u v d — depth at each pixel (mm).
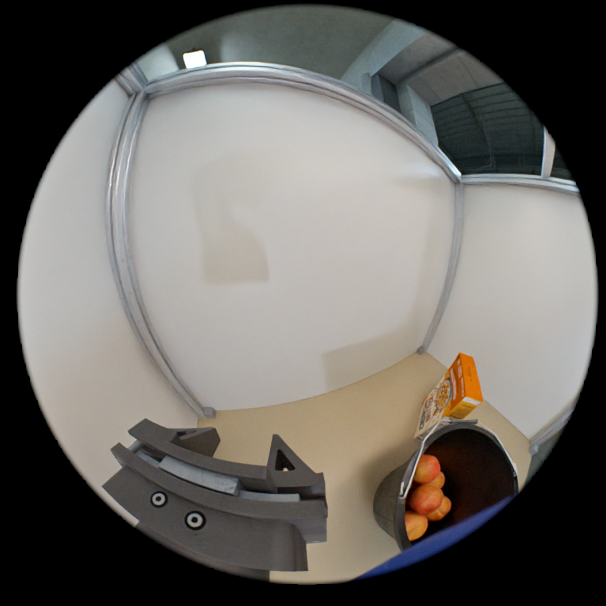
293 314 354
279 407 474
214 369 340
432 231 420
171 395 266
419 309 556
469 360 274
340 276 357
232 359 347
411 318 554
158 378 238
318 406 486
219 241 245
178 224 201
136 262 183
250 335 338
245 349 348
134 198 134
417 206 357
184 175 166
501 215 233
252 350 356
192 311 270
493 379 281
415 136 229
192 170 169
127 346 162
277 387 440
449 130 1217
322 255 323
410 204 346
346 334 439
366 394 526
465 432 124
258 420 408
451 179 367
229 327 314
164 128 92
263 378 405
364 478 205
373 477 202
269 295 318
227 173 198
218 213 224
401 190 319
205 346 309
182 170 160
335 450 312
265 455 286
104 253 110
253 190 229
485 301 381
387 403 466
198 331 290
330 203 284
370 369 590
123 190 105
